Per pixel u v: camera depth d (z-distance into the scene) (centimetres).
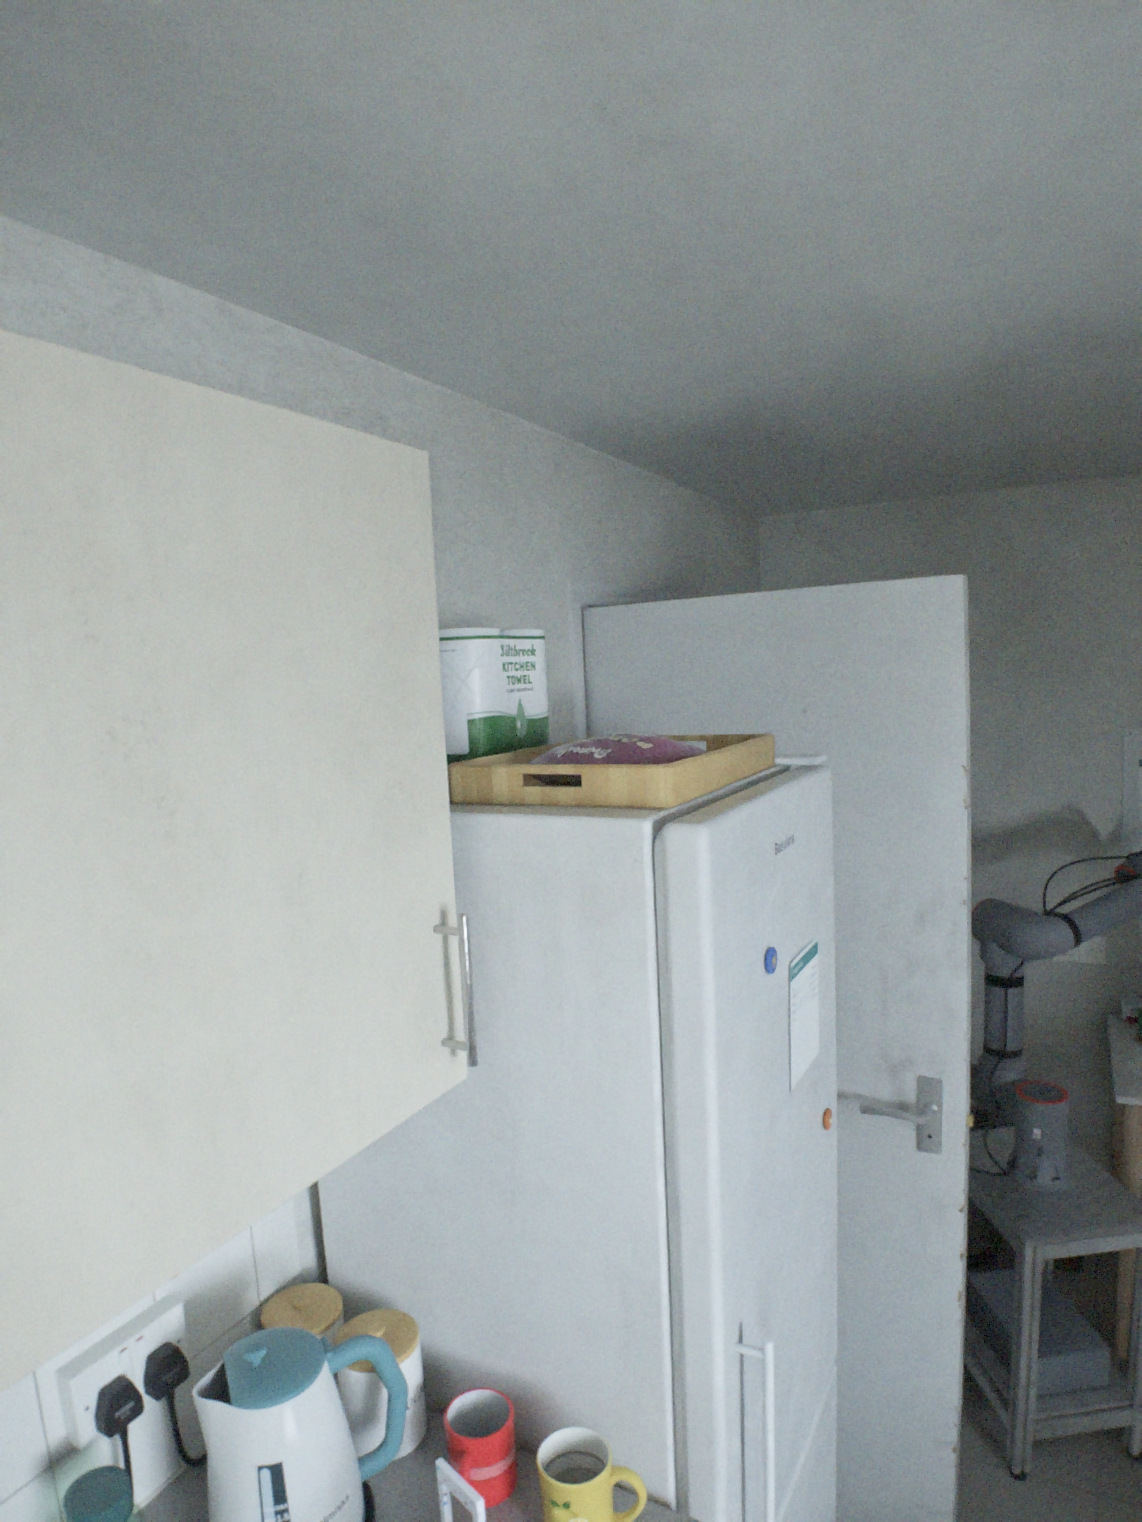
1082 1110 276.6
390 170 86.0
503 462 170.3
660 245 105.1
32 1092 59.3
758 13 66.1
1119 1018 264.4
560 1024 100.4
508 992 103.4
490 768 108.6
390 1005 91.8
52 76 67.9
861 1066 172.4
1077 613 264.5
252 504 76.2
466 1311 111.7
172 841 69.4
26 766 59.3
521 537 175.8
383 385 140.3
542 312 123.6
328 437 84.1
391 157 83.7
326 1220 122.3
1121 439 210.4
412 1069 94.8
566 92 75.2
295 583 80.6
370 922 89.3
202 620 71.8
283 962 79.3
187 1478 103.7
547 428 183.6
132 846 66.3
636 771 99.7
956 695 156.4
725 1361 96.2
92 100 71.4
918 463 231.3
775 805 111.0
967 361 151.1
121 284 100.3
